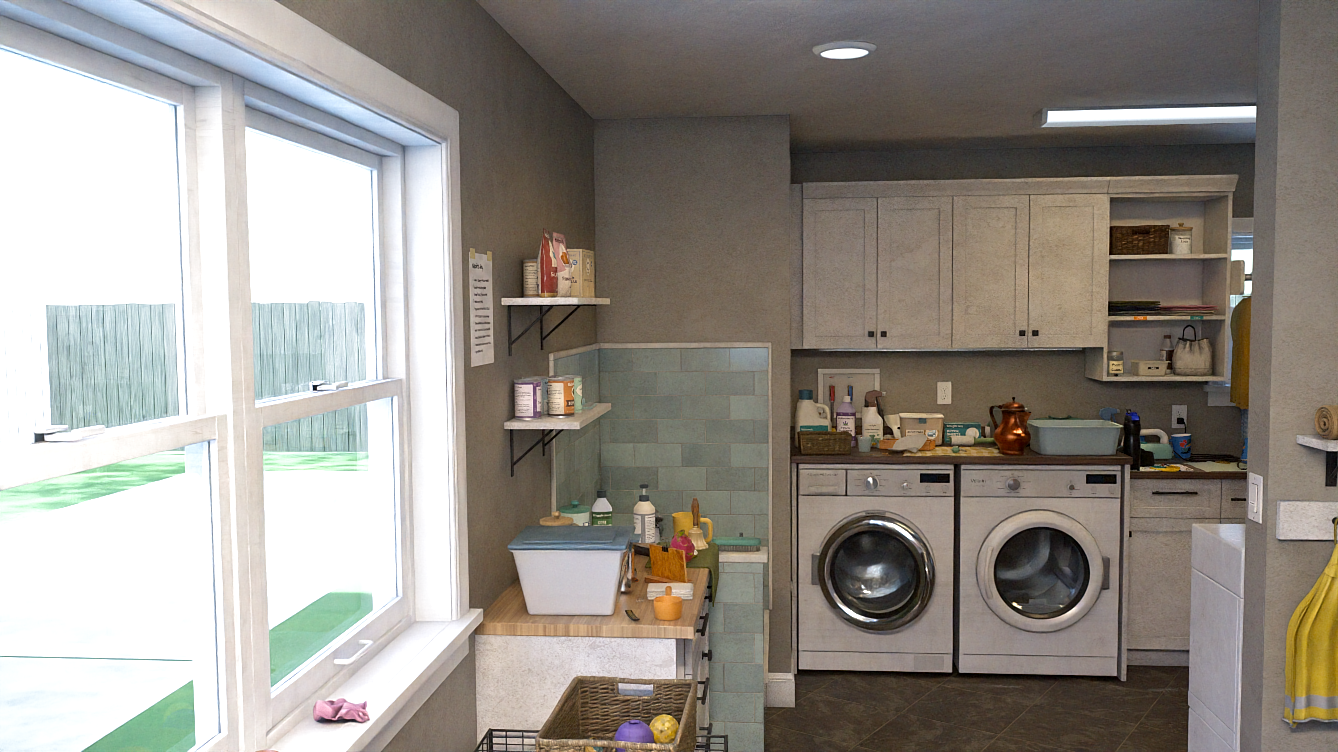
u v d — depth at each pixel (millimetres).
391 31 2165
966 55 3438
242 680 1733
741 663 3651
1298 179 2567
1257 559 2678
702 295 4560
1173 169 5455
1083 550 4843
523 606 2880
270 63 1647
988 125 4804
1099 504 4866
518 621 2743
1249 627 2725
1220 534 2977
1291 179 2568
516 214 3200
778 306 4535
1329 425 2492
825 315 5339
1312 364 2591
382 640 2347
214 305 1695
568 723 2529
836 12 2916
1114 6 2881
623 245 4577
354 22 1975
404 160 2492
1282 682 2646
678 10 2883
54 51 1349
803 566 5005
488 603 2879
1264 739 2659
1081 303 5226
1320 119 2554
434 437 2528
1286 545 2624
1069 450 4885
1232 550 2850
